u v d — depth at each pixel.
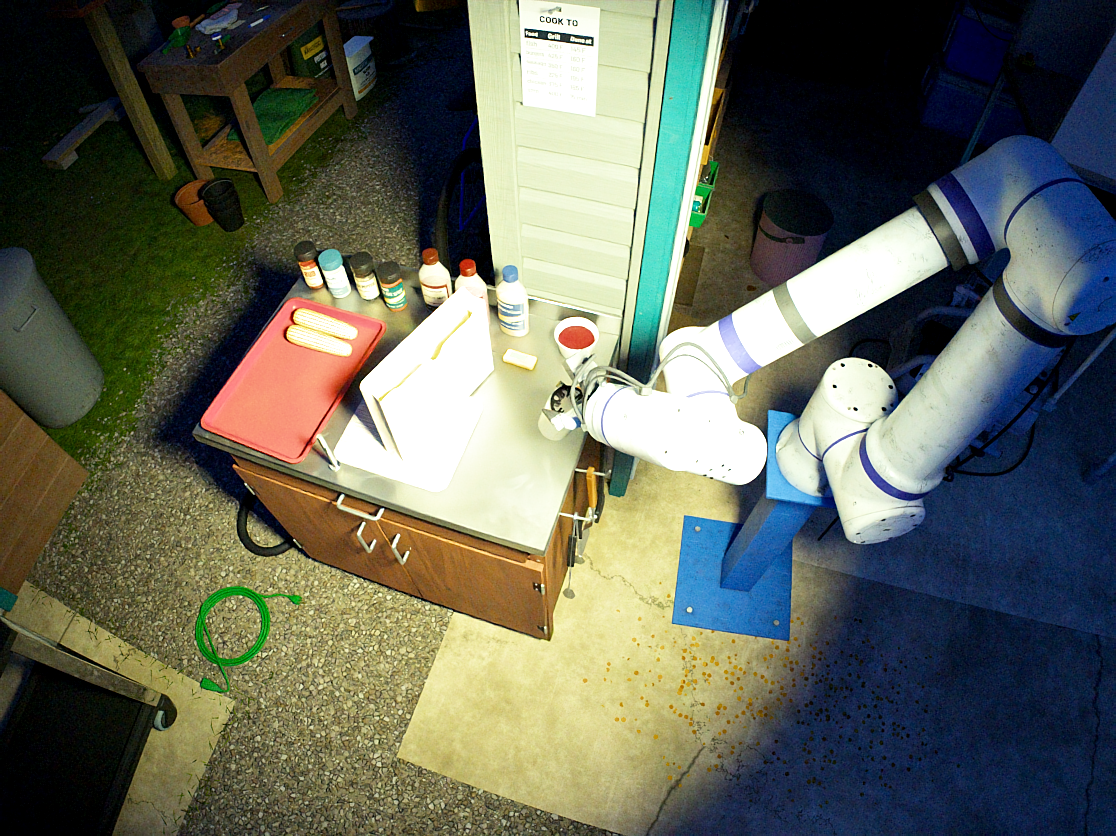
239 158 3.100
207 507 2.253
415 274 1.566
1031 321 0.708
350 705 1.883
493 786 1.760
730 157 3.398
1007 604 2.019
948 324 2.741
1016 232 0.702
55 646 1.758
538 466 1.331
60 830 1.472
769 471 1.421
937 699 1.856
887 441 1.028
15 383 2.128
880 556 2.142
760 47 3.927
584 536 1.701
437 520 1.277
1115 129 1.838
